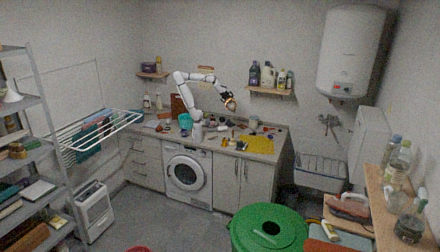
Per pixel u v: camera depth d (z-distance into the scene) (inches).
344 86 82.05
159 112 129.75
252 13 102.00
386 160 49.74
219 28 109.51
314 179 103.87
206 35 112.96
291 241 68.23
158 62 121.12
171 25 117.65
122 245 100.54
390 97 73.91
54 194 76.60
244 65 111.43
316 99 104.98
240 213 77.93
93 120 96.31
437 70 47.10
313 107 106.68
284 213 77.67
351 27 75.69
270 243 67.98
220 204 111.35
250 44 106.98
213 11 107.74
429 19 55.26
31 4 77.06
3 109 61.07
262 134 109.44
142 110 122.07
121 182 129.69
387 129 67.92
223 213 115.99
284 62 104.39
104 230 106.96
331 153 110.58
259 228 72.11
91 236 98.87
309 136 112.10
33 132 83.10
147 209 117.87
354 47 77.35
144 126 114.85
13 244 72.45
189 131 111.61
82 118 101.21
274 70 102.57
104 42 105.05
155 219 112.57
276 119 115.11
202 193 114.16
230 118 116.68
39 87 66.85
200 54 117.53
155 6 117.15
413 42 62.71
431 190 41.58
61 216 88.22
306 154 115.10
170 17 116.34
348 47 77.94
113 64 111.66
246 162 97.23
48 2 81.56
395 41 79.19
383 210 42.97
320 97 104.06
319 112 106.49
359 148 70.97
